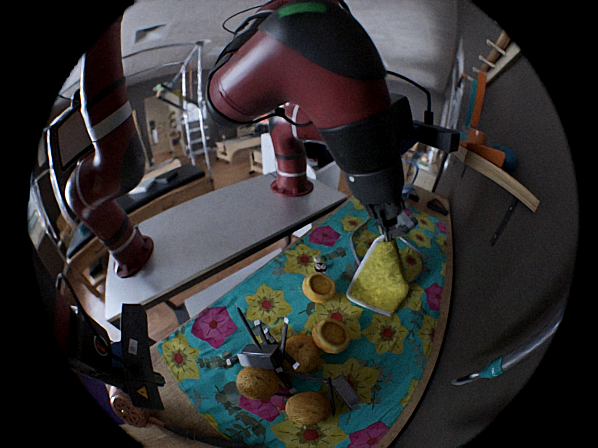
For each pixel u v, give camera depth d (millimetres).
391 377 204
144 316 115
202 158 4230
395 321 307
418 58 1779
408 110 127
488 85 240
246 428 119
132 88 1810
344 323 314
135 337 82
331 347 241
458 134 126
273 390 179
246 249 492
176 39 1012
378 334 287
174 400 121
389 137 128
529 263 85
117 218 294
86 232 667
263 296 360
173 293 361
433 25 567
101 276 825
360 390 193
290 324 310
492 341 97
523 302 69
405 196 563
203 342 250
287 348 246
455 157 920
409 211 680
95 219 210
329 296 336
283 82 108
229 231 540
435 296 345
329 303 353
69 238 843
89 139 134
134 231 375
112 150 151
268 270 420
